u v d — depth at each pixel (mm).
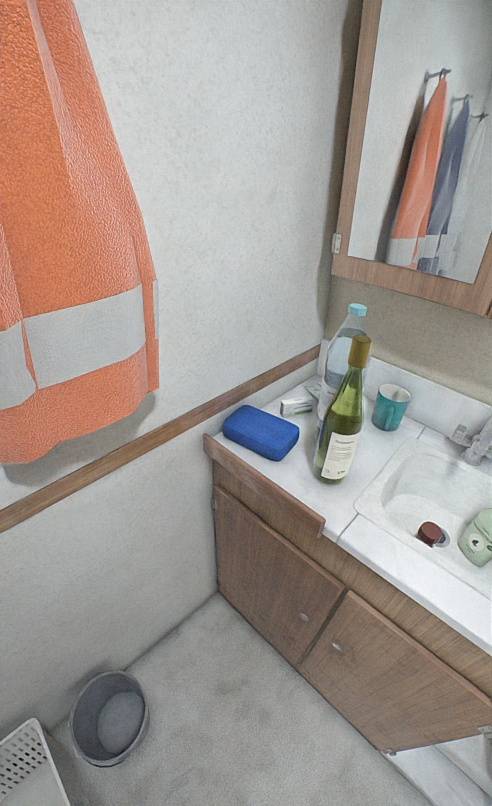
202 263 540
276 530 722
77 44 247
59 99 250
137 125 368
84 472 551
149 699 947
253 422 737
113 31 301
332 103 569
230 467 704
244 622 1162
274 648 1079
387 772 777
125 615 856
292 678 998
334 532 553
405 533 541
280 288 712
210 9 352
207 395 698
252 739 859
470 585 454
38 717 779
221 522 892
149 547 791
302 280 756
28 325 338
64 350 375
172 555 886
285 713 914
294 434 711
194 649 1081
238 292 629
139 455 629
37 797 732
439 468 702
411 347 755
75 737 741
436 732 547
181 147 420
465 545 615
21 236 291
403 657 536
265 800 742
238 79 424
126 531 703
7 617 559
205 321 604
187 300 554
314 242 725
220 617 1179
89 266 338
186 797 749
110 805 729
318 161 616
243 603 1056
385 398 734
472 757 710
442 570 480
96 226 323
